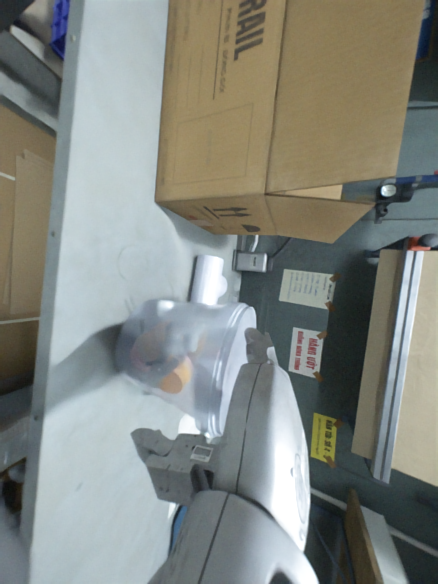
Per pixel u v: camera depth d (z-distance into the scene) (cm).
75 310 22.7
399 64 17.9
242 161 25.7
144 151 29.2
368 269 72.1
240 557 6.1
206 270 44.2
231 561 6.0
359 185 73.8
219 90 26.8
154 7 27.7
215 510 7.3
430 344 48.4
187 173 29.3
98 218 23.9
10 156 57.4
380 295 52.7
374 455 51.1
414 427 49.3
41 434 21.2
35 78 77.0
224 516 7.1
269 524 6.9
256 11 24.3
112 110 23.8
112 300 27.2
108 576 33.3
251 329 22.3
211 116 27.4
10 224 59.2
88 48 20.6
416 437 49.1
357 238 73.7
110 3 22.1
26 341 66.3
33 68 76.1
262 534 6.7
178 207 33.9
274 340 85.4
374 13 18.7
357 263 73.5
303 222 32.6
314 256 79.6
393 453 50.9
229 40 25.9
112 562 33.8
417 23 17.3
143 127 28.5
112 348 28.2
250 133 25.2
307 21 21.8
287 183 23.2
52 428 21.9
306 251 80.9
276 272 85.7
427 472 48.1
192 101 28.6
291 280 82.8
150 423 39.1
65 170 20.5
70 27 20.7
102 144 23.2
